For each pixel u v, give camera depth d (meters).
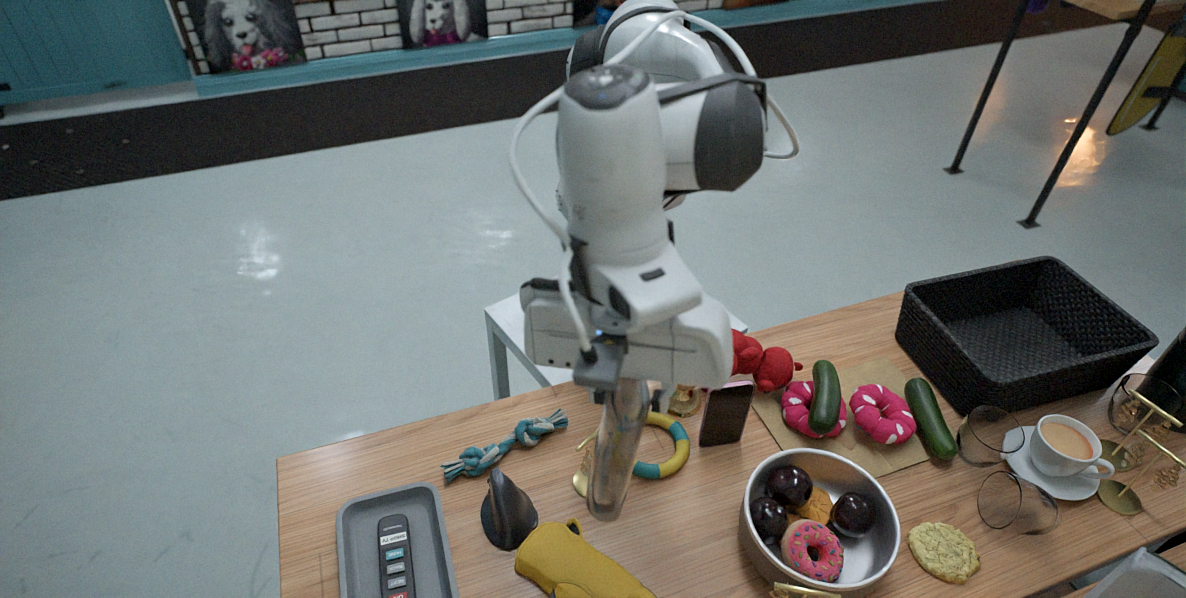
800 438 1.128
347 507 1.005
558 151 0.607
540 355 0.672
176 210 2.943
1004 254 2.761
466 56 4.097
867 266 2.697
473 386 2.222
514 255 2.731
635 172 0.528
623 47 0.777
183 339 2.365
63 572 1.740
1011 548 0.988
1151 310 2.515
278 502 1.036
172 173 3.159
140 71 3.619
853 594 0.875
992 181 3.173
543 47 4.227
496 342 1.577
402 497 1.031
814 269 2.681
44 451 2.014
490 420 1.157
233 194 3.038
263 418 2.115
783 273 2.661
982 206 3.018
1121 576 0.791
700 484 1.067
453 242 2.791
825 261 2.719
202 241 2.781
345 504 1.007
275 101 3.709
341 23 3.760
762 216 2.946
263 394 2.186
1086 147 3.417
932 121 3.610
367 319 2.450
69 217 2.897
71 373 2.243
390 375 2.253
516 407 1.178
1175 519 1.024
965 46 4.371
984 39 4.462
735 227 2.884
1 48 3.354
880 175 3.203
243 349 2.333
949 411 1.177
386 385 2.221
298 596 0.928
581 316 0.632
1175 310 2.516
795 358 1.269
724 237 2.831
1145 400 1.034
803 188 3.113
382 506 1.024
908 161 3.301
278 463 1.088
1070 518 1.024
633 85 0.519
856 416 1.103
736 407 1.062
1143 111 2.618
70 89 3.556
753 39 4.415
